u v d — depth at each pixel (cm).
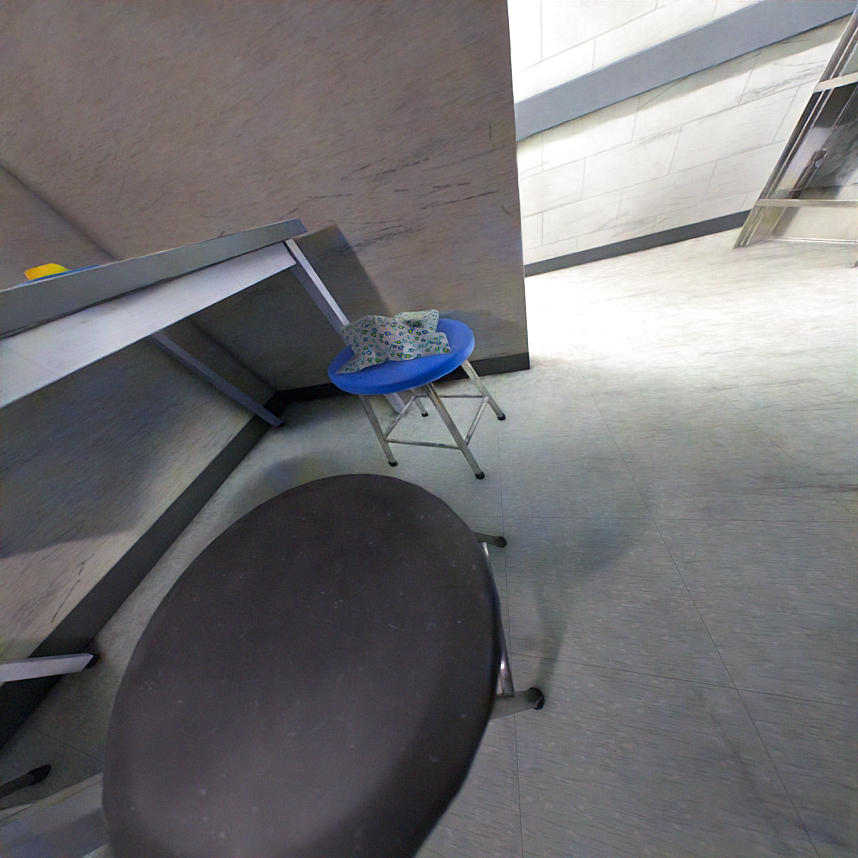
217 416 109.3
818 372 73.2
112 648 68.3
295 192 67.3
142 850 14.8
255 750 16.3
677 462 65.1
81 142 63.1
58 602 67.5
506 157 58.6
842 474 54.4
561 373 102.2
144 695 20.2
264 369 125.0
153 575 82.3
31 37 50.9
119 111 58.2
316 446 109.3
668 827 32.5
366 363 50.0
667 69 114.8
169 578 79.8
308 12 46.0
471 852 34.7
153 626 24.4
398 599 20.4
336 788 14.4
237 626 22.1
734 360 84.2
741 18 103.7
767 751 34.4
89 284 27.3
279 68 51.3
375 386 49.4
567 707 41.5
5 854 20.9
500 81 50.2
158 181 68.0
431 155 59.4
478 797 37.6
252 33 48.3
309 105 54.9
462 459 83.8
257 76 52.3
